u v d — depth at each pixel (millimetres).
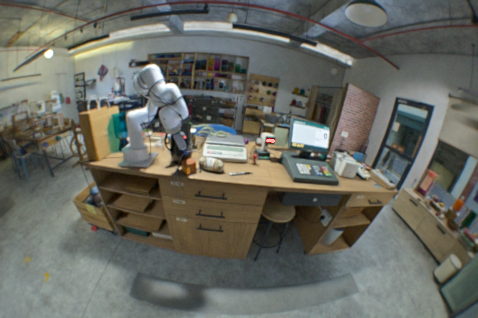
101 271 788
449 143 1084
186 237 984
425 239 1129
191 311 748
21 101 1637
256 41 3821
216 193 791
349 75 3907
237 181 745
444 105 1104
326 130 924
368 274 998
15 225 566
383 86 2616
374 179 988
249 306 836
